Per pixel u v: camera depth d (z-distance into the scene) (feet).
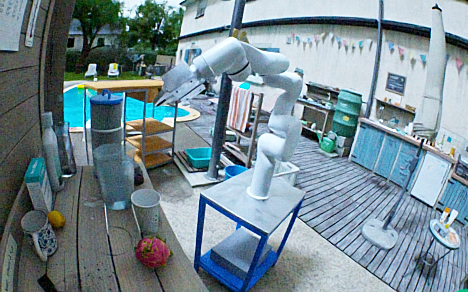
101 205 1.813
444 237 2.768
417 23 7.987
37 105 1.969
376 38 11.089
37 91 1.913
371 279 3.719
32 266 0.794
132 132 11.472
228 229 5.537
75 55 48.692
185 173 7.883
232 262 3.509
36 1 1.142
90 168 2.389
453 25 5.526
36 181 1.186
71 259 1.078
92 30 43.350
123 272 1.182
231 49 1.706
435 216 6.293
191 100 23.497
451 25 5.672
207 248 4.719
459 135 6.630
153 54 63.098
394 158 9.415
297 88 2.832
